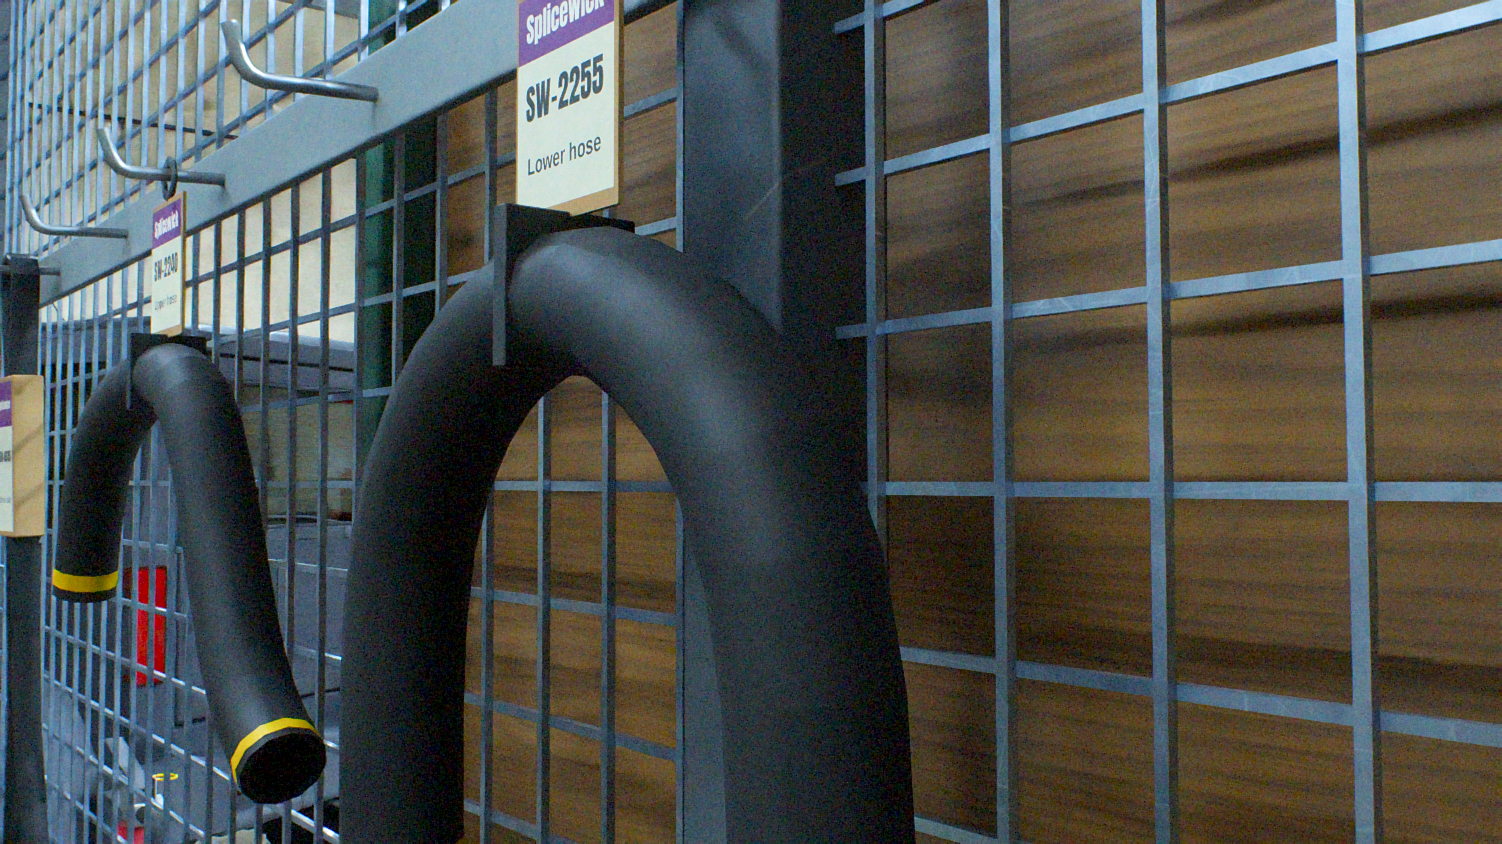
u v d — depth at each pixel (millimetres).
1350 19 287
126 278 1103
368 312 860
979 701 499
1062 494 349
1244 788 414
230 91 9409
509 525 786
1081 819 461
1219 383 424
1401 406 379
